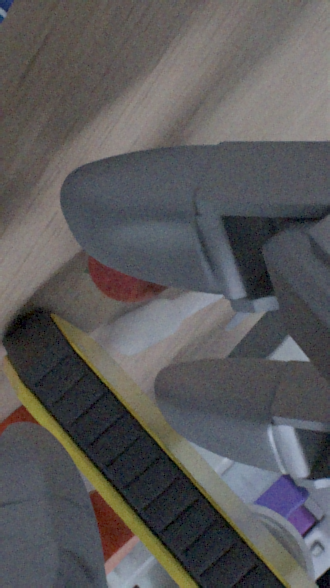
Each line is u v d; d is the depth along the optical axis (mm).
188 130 228
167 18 173
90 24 160
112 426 221
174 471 218
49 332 231
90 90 172
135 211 151
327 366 135
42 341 230
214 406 191
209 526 215
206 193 143
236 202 139
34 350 230
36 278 227
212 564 214
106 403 223
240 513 247
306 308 129
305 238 134
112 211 154
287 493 852
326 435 198
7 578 140
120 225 154
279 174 141
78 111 175
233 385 191
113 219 154
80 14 160
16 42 168
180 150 154
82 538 150
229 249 149
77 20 160
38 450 160
